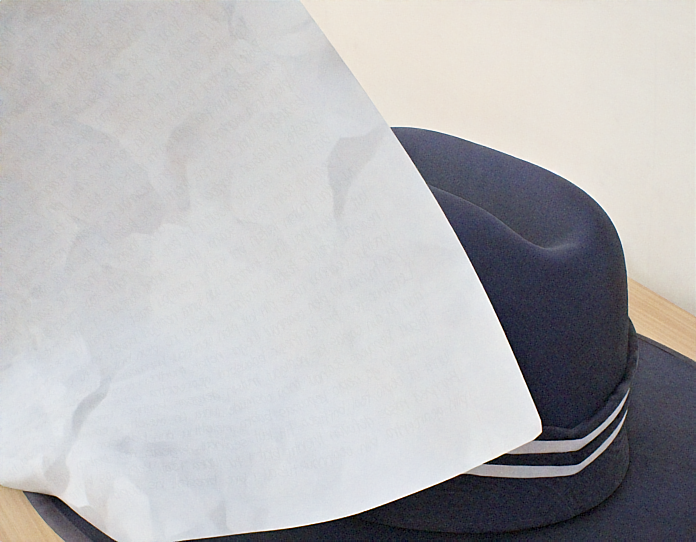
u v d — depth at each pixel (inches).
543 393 22.36
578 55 36.29
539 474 22.70
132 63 22.28
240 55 21.86
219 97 22.28
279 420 22.72
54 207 23.90
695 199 33.10
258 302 23.31
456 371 21.61
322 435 22.41
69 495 22.56
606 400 23.24
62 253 24.44
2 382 25.24
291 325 23.04
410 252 21.88
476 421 21.40
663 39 33.34
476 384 21.45
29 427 23.61
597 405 23.12
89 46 22.18
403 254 21.94
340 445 22.25
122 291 24.45
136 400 23.33
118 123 22.87
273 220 22.83
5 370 25.32
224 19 21.67
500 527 22.73
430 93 42.79
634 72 34.44
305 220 22.58
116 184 23.50
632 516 23.52
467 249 22.05
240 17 21.58
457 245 21.51
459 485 22.57
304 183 22.38
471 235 22.12
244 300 23.43
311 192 22.38
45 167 23.44
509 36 38.85
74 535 22.45
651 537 22.97
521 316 21.93
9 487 23.43
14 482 23.24
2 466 23.33
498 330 21.32
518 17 38.36
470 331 21.52
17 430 23.78
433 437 21.69
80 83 22.53
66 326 24.91
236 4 21.51
